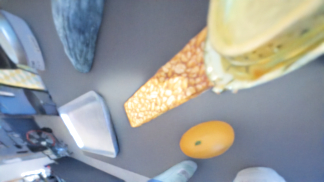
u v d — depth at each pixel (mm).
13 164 2925
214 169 139
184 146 104
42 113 1366
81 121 274
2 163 2917
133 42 106
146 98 123
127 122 181
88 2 97
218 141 84
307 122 75
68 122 312
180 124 129
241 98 86
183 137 104
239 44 51
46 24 156
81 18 104
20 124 3472
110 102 176
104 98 178
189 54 81
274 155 96
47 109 1676
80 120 274
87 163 3030
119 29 107
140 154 215
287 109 76
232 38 52
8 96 1358
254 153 104
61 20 105
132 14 94
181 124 128
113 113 188
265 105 81
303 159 87
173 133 142
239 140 104
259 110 85
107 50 126
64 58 176
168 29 87
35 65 211
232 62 62
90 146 345
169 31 87
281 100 76
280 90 73
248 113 89
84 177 2198
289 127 81
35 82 1469
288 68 51
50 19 147
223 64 67
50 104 1412
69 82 208
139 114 142
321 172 85
